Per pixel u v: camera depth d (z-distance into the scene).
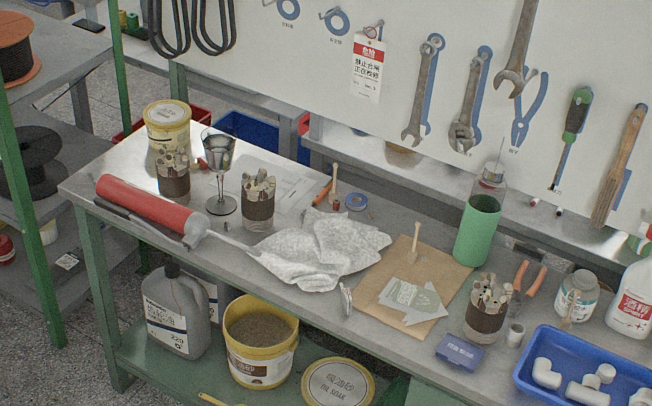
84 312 2.491
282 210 1.709
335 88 1.638
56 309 2.271
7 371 2.289
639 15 1.210
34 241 2.068
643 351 1.446
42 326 2.434
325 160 2.037
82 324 2.451
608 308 1.493
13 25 1.866
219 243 1.616
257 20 1.647
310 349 2.174
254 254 1.553
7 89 1.856
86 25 2.321
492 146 1.507
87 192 1.722
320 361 2.129
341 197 1.757
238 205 1.715
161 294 1.997
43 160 2.065
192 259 1.603
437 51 1.453
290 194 1.754
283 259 1.567
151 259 2.700
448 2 1.383
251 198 1.586
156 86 3.593
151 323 2.107
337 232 1.598
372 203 1.747
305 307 1.490
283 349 1.952
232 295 2.156
